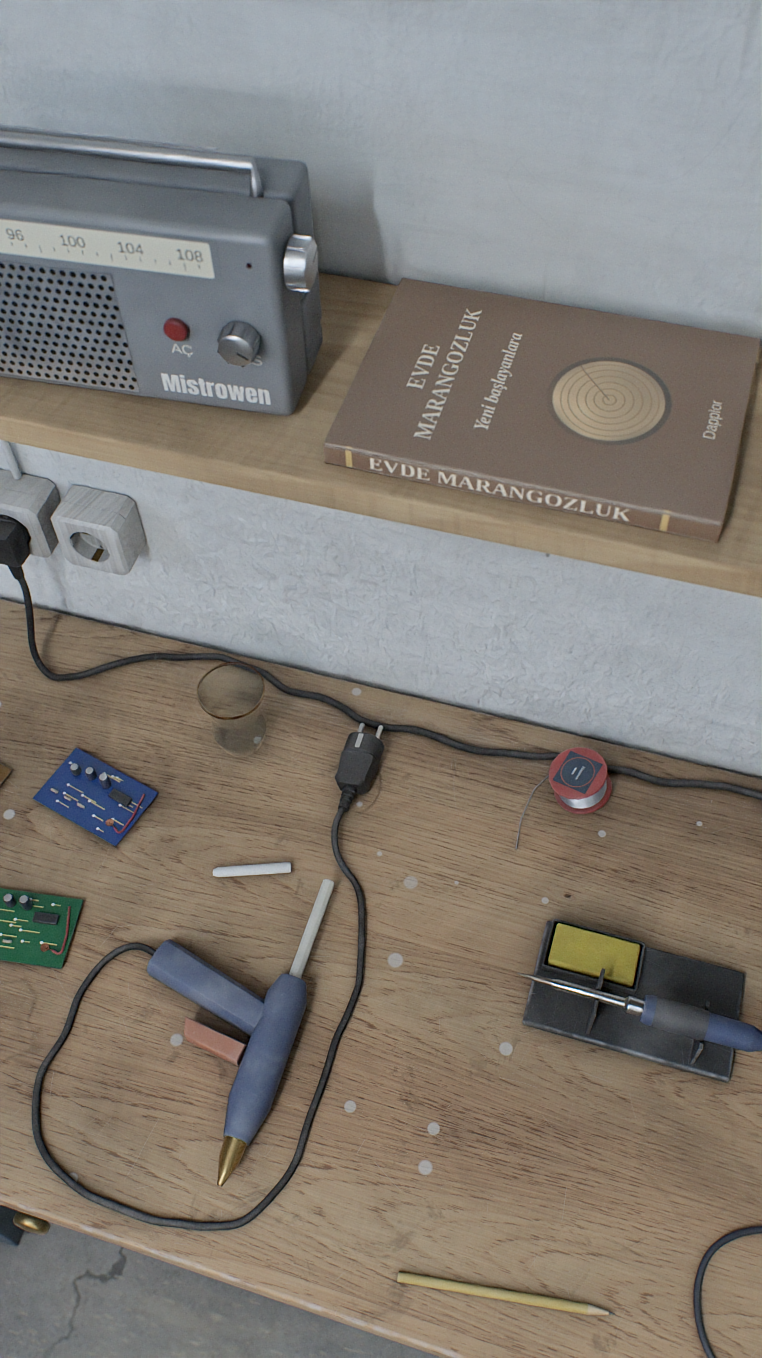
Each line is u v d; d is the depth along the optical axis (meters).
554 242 0.747
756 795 1.109
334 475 0.703
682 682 1.061
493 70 0.672
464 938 1.044
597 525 0.674
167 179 0.656
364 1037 0.997
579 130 0.684
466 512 0.684
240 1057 0.972
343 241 0.794
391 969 1.030
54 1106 0.972
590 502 0.667
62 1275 1.595
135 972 1.036
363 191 0.759
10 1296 1.582
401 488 0.695
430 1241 0.906
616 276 0.753
